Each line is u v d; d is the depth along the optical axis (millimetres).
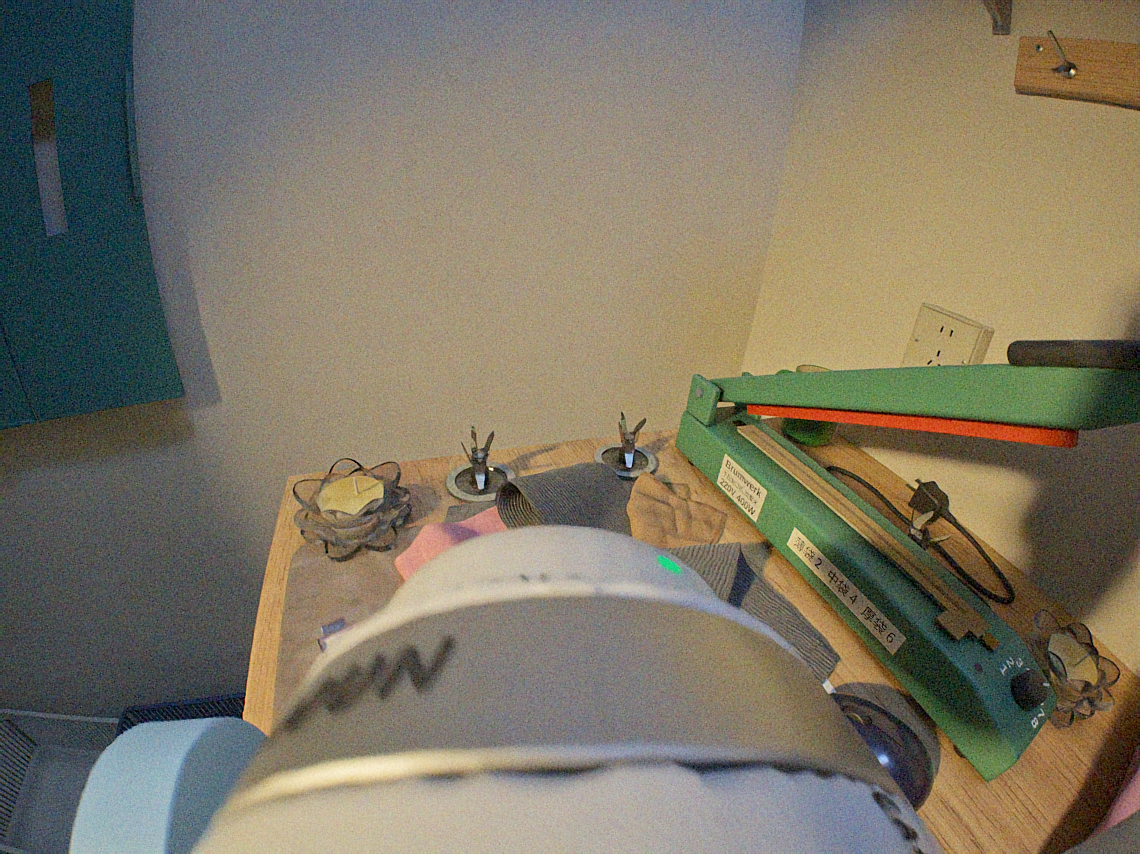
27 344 337
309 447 604
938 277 435
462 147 474
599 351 693
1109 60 169
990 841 162
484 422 688
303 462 611
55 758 615
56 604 533
